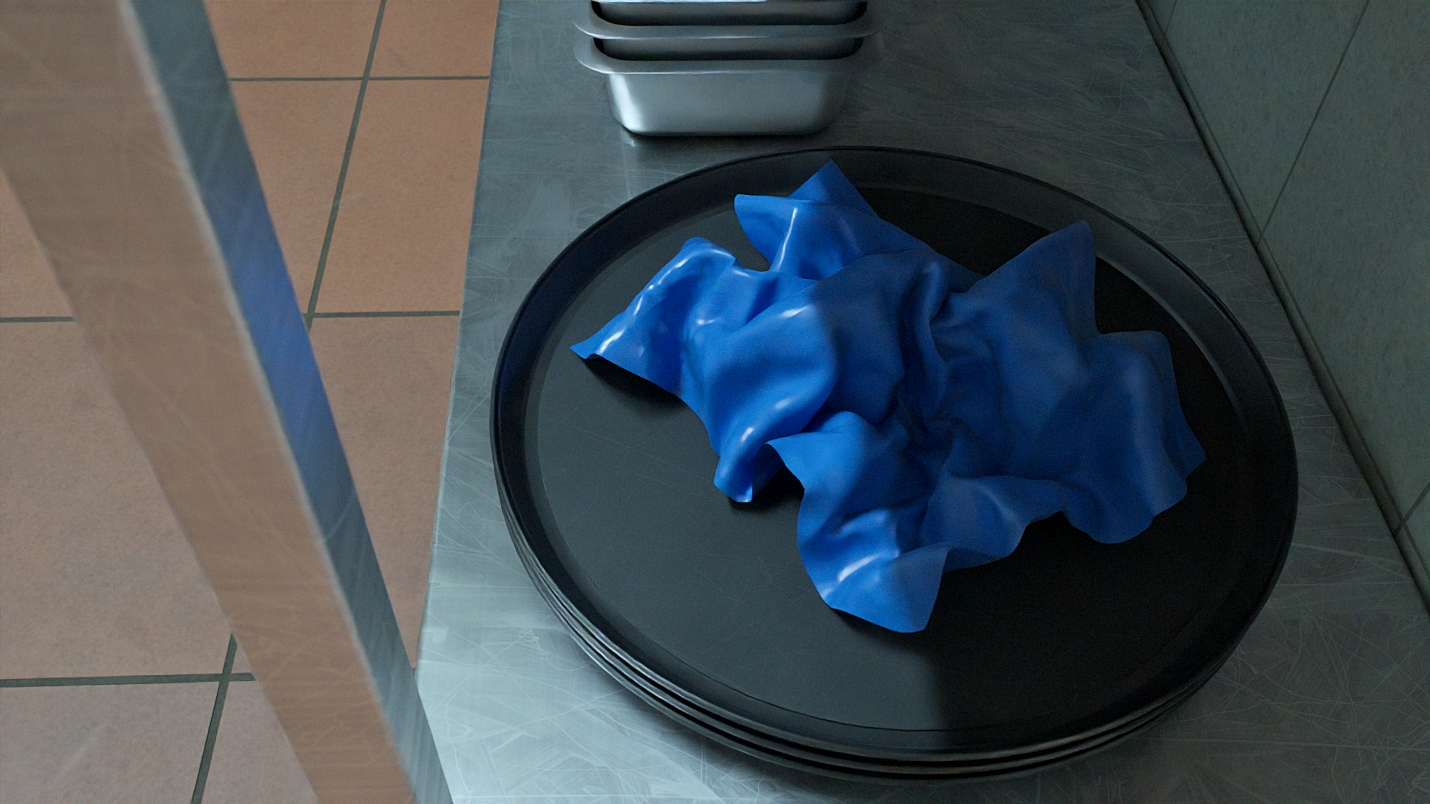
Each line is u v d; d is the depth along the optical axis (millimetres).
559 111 785
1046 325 525
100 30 182
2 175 1042
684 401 591
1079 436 550
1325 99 652
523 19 851
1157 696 480
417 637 767
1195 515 557
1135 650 511
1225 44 764
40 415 875
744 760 506
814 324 525
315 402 273
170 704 734
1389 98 595
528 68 814
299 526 272
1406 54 581
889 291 534
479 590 555
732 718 470
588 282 648
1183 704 526
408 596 786
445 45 1179
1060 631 517
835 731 487
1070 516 517
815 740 464
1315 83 661
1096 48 843
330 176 1051
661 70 704
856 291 526
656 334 572
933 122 786
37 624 767
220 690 741
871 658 507
